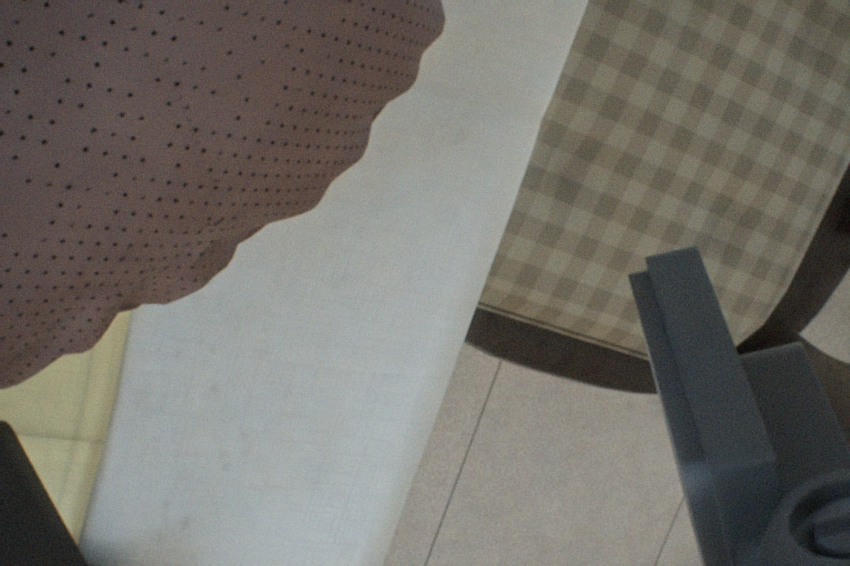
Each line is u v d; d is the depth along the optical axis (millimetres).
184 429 506
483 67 515
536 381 1577
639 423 1684
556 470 1642
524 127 535
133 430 495
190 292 386
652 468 1723
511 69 521
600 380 1006
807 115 979
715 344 124
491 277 895
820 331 1790
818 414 126
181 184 337
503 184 539
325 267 512
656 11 879
